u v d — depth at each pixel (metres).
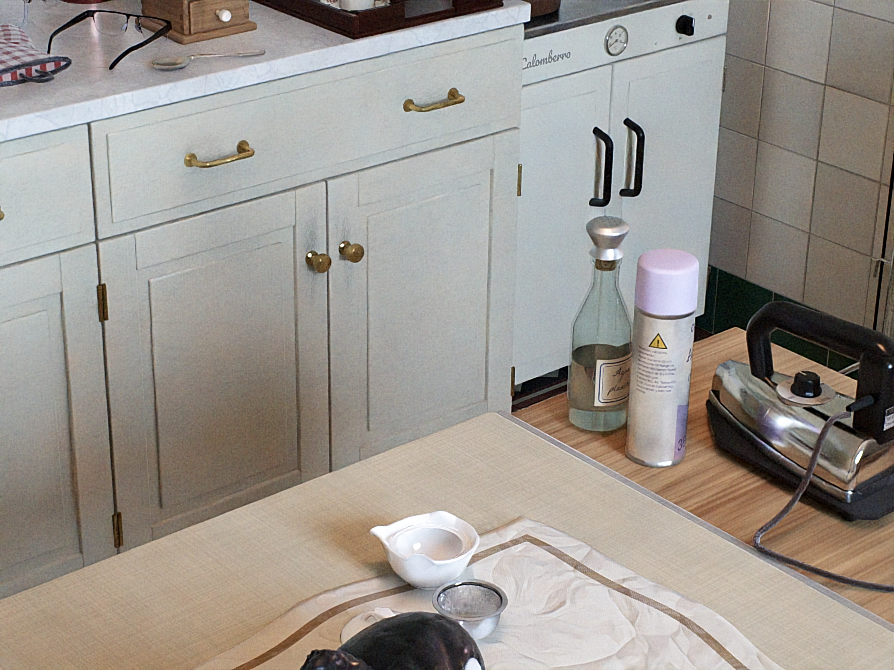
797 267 3.783
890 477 1.764
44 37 2.850
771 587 1.623
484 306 3.262
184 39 2.823
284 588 1.610
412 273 3.116
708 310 4.008
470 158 3.109
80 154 2.624
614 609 1.588
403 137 2.993
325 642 1.539
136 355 2.803
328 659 1.274
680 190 3.694
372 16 2.872
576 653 1.530
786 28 3.643
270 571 1.633
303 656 1.521
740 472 1.820
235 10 2.871
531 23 3.313
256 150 2.814
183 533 1.686
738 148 3.819
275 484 3.073
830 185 3.661
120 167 2.669
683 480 1.805
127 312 2.766
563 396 1.957
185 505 2.976
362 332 3.096
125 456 2.854
